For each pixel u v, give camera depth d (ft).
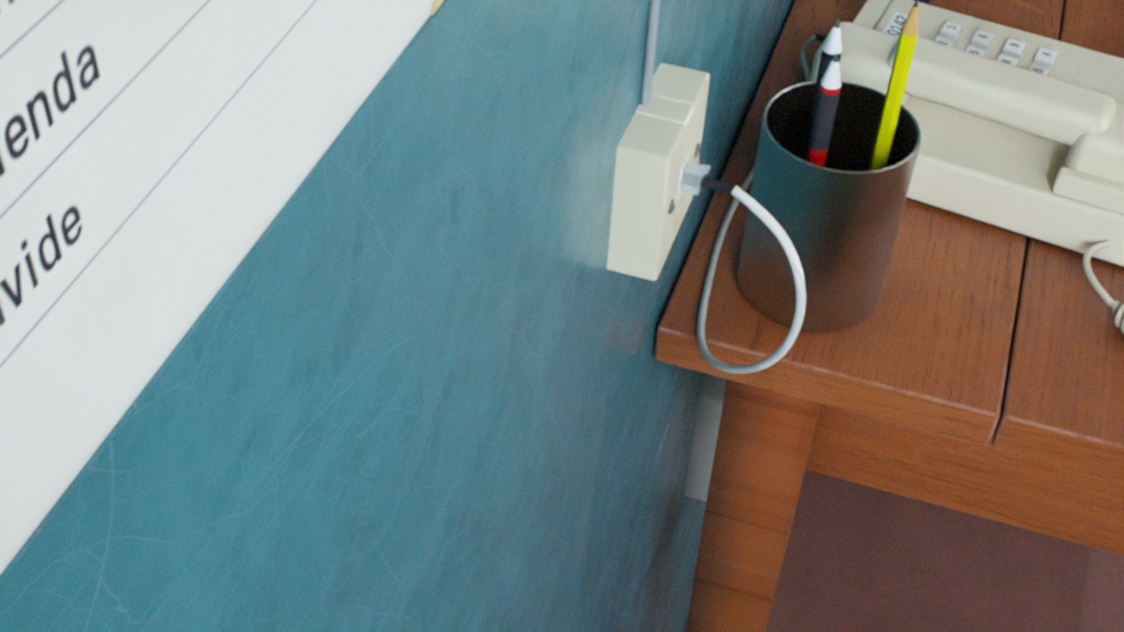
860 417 2.637
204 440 0.816
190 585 0.847
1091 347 2.367
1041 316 2.416
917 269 2.492
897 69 2.119
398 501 1.215
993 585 5.051
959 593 5.020
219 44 0.724
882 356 2.332
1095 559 5.153
